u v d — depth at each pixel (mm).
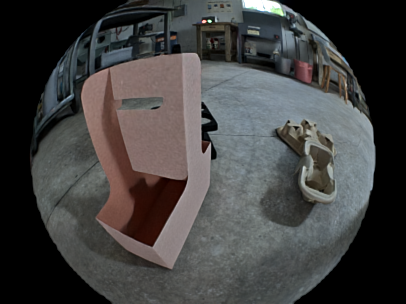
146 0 2037
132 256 206
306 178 298
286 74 1955
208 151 272
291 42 2057
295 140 434
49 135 618
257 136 486
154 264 200
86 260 167
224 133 499
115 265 183
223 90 890
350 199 252
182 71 129
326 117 676
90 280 123
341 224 207
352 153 413
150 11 893
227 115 605
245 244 230
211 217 276
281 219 260
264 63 2667
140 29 2762
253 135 490
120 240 174
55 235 169
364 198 223
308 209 267
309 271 152
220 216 277
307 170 290
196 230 255
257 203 295
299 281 142
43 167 367
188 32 2864
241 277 181
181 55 119
